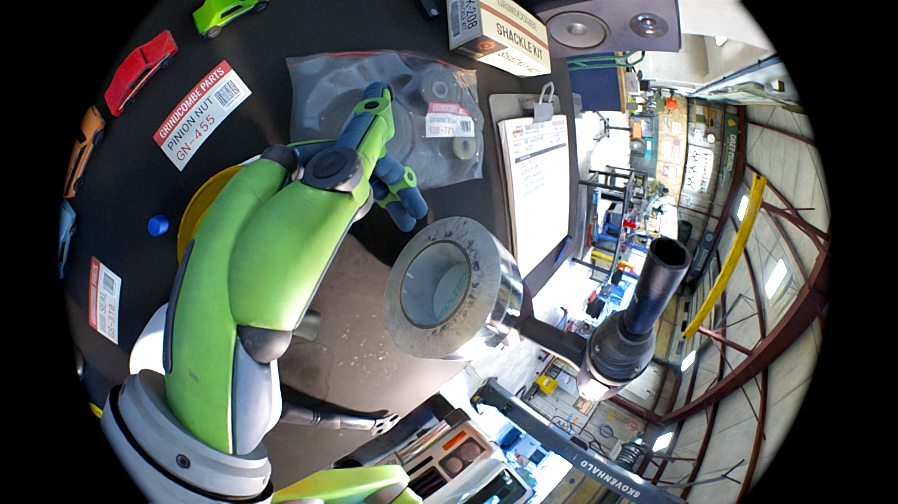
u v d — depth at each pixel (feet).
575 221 1.870
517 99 0.912
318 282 0.197
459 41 0.578
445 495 3.592
